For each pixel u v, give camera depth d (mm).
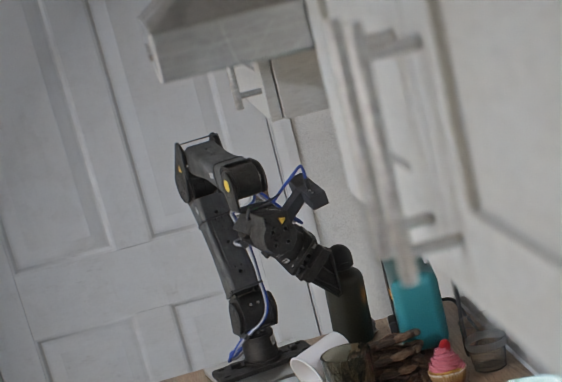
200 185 2224
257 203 2052
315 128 3199
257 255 3243
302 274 2058
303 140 3199
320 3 1071
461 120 710
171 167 3141
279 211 1965
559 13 504
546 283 603
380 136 731
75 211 3110
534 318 643
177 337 3243
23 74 3006
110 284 3169
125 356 3225
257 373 2229
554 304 599
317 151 3215
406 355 2003
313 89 1781
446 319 2336
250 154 3177
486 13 606
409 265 754
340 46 786
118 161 3104
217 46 1137
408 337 2028
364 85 722
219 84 3118
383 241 822
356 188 1138
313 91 1782
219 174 2047
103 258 3150
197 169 2146
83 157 3092
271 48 1149
